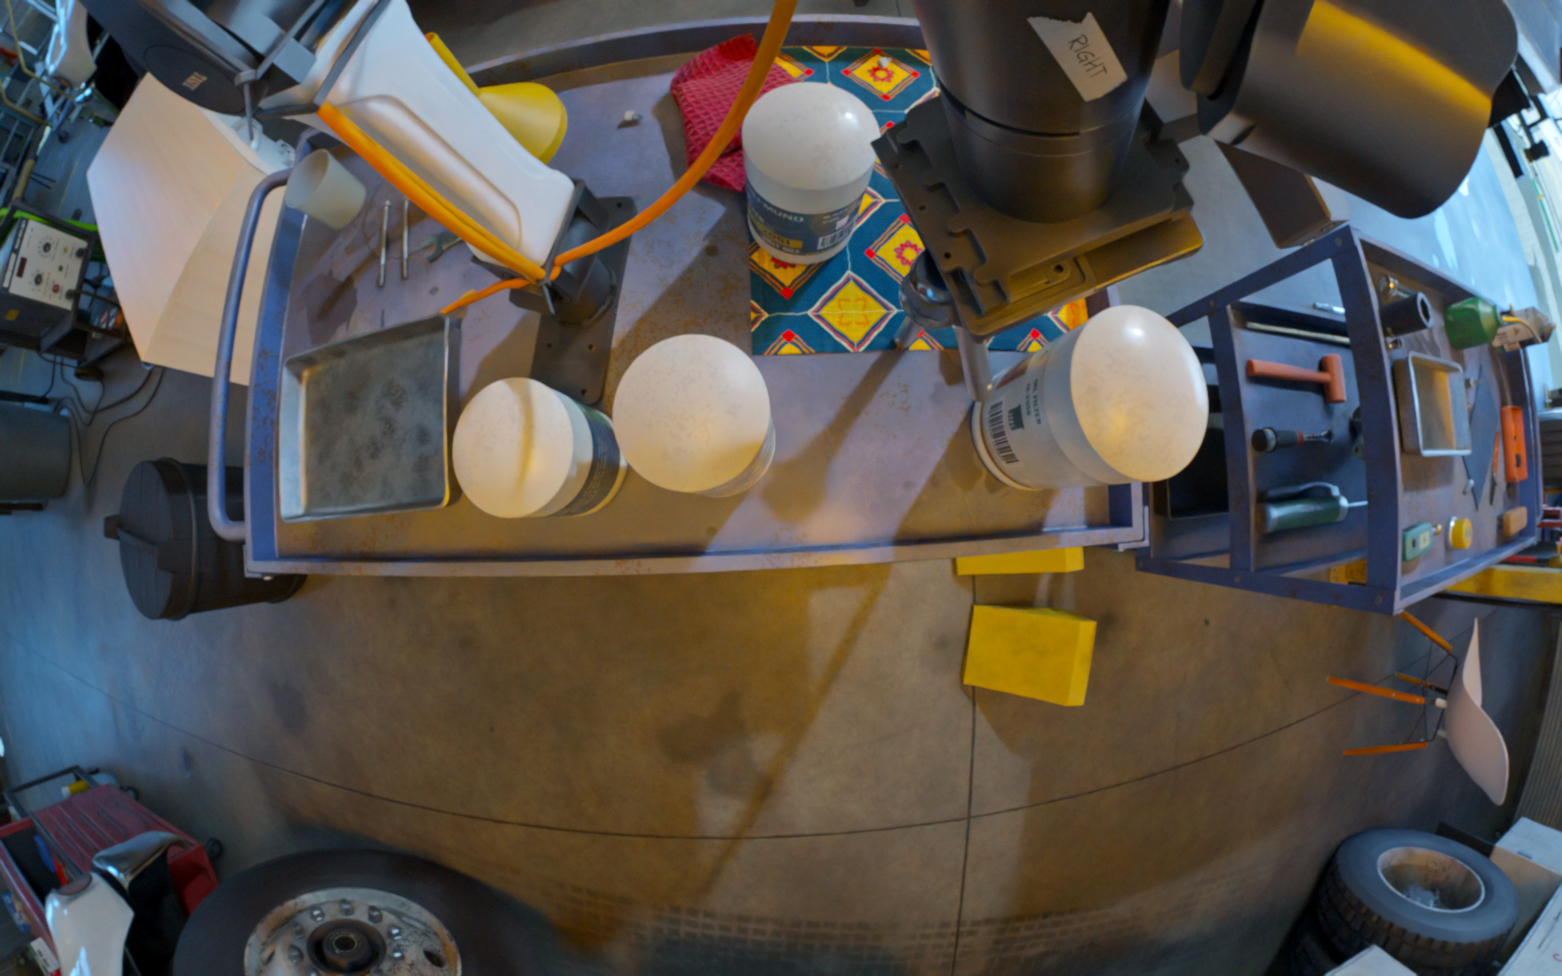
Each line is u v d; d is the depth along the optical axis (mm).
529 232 277
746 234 458
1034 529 453
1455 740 734
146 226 485
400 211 458
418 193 172
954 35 80
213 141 489
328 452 446
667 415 293
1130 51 68
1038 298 171
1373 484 484
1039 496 454
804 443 454
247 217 418
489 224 256
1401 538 436
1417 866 917
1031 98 88
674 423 293
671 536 451
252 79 86
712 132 436
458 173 211
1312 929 1083
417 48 151
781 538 452
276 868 878
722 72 459
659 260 457
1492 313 384
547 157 454
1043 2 59
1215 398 1142
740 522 452
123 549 754
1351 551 815
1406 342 499
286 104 122
